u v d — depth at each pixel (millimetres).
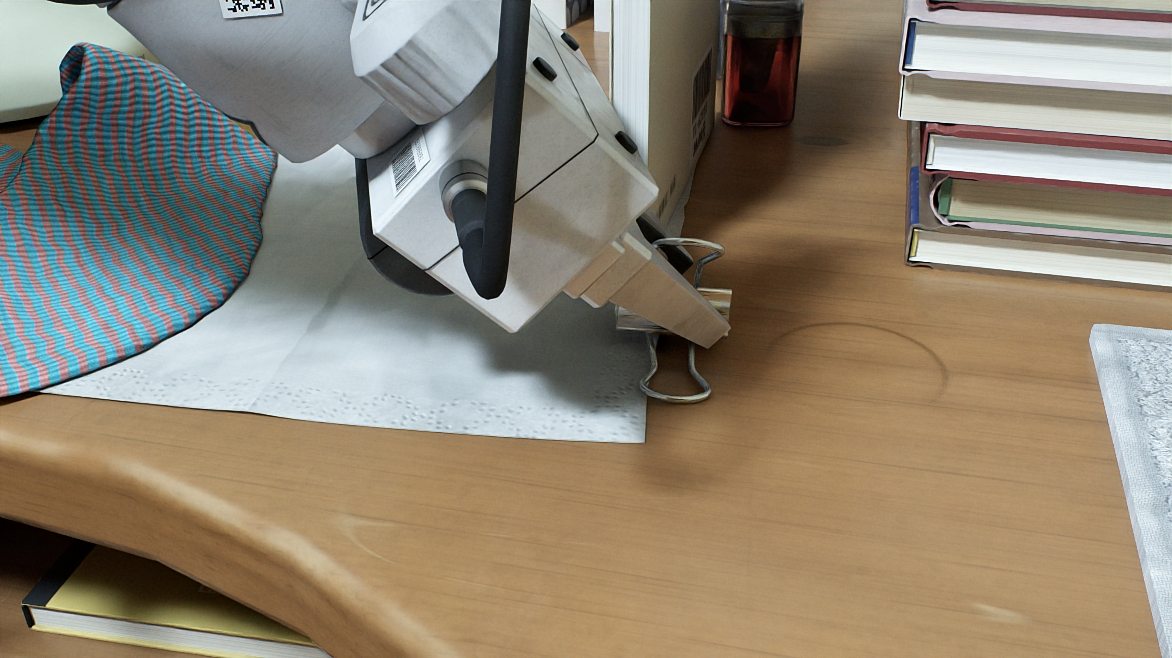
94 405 310
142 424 302
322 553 259
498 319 262
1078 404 306
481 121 235
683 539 260
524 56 189
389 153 262
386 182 253
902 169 454
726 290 327
